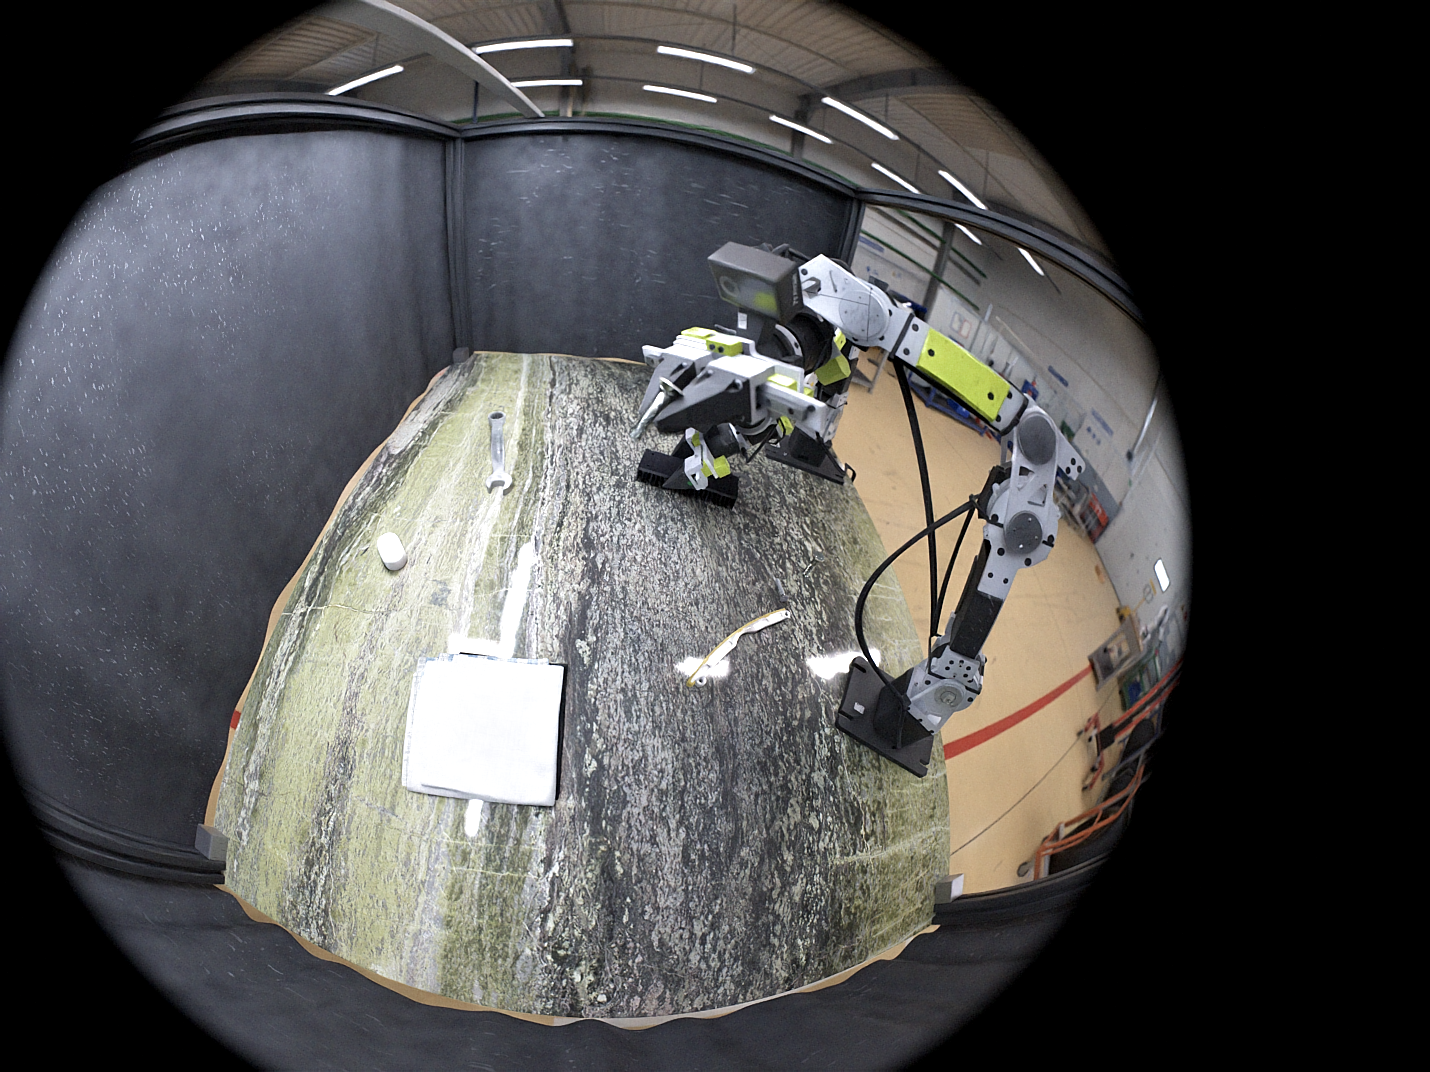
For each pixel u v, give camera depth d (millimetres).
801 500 694
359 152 302
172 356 197
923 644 1447
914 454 2758
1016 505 165
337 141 242
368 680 424
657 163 569
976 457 3220
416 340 769
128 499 180
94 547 137
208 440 294
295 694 393
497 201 678
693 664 470
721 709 431
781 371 239
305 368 452
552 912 273
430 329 841
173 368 205
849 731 394
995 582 208
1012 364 3147
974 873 581
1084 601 1685
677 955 236
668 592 539
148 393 182
